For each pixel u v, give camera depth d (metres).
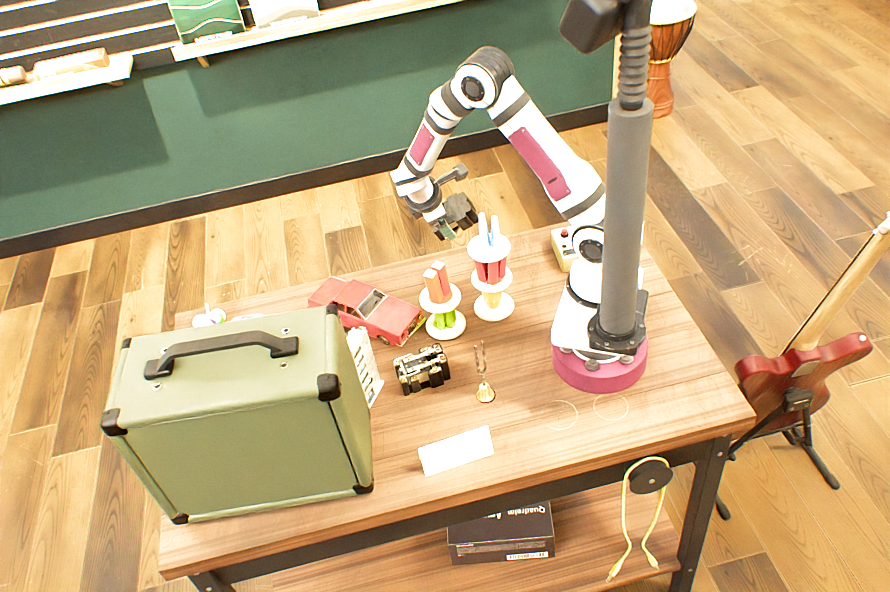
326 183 3.198
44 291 2.921
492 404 1.300
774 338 2.300
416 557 1.724
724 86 3.383
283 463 1.104
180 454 1.061
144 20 2.587
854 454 1.983
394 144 3.155
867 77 3.290
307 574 1.728
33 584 2.010
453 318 1.438
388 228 2.938
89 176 2.957
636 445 1.204
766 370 1.603
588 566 1.658
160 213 3.123
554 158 1.070
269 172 3.118
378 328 1.403
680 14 2.906
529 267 1.542
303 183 3.173
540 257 1.560
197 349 1.020
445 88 1.098
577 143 3.201
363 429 1.175
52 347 2.682
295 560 1.274
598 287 1.152
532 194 2.981
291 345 1.040
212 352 1.066
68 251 3.094
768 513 1.894
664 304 1.420
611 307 1.071
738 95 3.315
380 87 2.966
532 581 1.649
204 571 1.213
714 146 3.061
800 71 3.395
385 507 1.180
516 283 1.513
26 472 2.288
